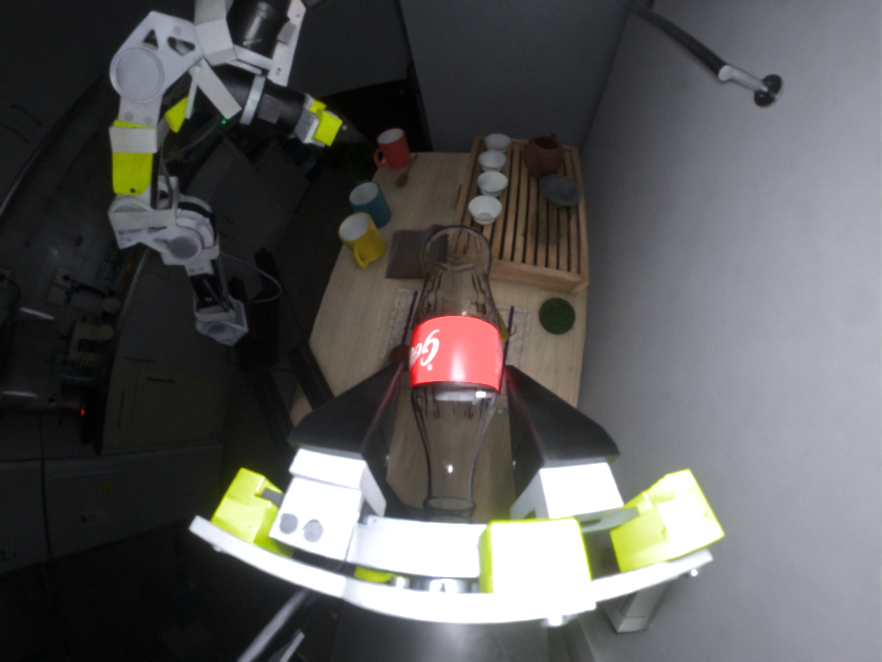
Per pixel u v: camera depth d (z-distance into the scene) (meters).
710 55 0.055
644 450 0.189
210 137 0.859
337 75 0.988
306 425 0.067
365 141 0.256
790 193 0.056
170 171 0.920
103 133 0.452
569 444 0.059
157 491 0.715
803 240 0.053
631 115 0.249
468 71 0.383
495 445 0.385
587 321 0.430
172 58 0.069
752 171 0.082
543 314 0.416
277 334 0.467
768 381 0.076
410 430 0.417
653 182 0.222
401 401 0.434
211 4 0.058
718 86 0.085
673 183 0.183
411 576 0.056
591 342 0.396
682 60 0.113
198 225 0.207
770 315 0.079
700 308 0.151
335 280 0.531
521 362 0.410
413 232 0.519
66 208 0.413
